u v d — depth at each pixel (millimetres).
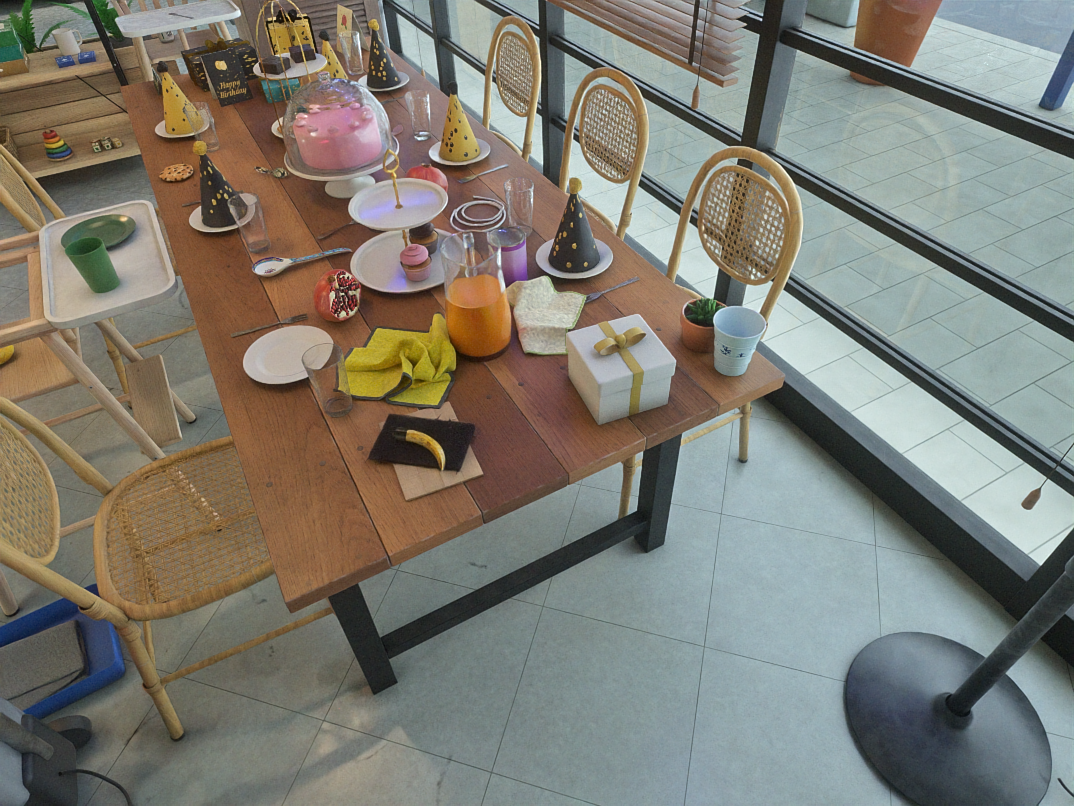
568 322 1367
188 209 1747
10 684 1639
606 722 1556
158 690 1432
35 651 1688
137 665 1369
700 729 1539
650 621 1723
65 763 1409
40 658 1682
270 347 1336
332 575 986
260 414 1221
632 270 1492
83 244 1502
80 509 2034
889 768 1451
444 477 1100
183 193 1807
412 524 1043
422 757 1518
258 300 1462
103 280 1504
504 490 1083
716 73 1806
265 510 1072
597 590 1789
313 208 1729
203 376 2430
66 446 1400
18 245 1691
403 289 1459
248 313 1431
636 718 1560
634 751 1511
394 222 1393
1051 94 3671
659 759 1498
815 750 1500
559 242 1458
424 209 1426
